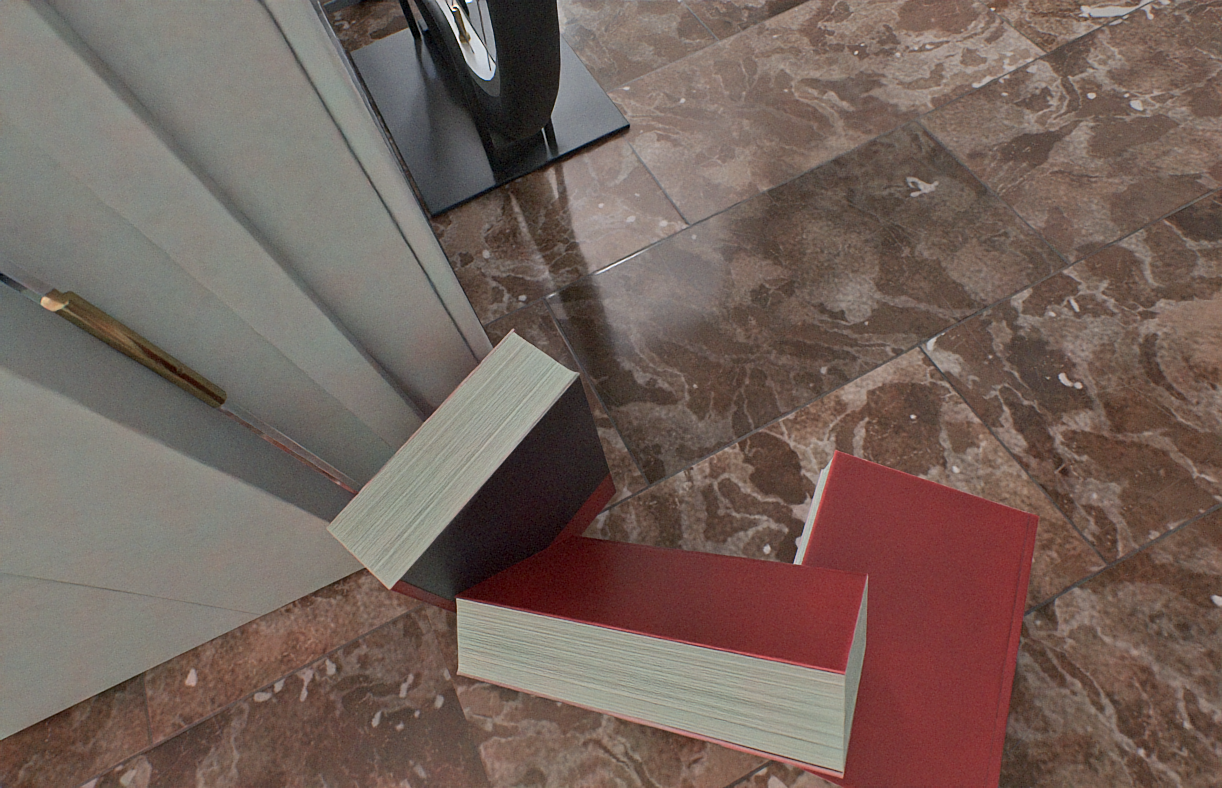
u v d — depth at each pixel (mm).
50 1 171
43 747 459
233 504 325
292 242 265
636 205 601
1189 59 601
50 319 233
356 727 441
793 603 326
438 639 459
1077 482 457
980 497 416
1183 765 385
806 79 645
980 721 365
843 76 641
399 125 671
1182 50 606
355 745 436
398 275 309
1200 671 403
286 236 262
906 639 386
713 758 411
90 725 461
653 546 429
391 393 366
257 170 233
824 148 606
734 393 513
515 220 609
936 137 597
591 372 534
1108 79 602
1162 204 542
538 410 305
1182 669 405
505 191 626
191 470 286
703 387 518
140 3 179
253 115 216
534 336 555
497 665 334
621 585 356
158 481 282
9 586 303
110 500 279
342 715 445
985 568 398
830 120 619
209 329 283
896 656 383
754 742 274
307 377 339
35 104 177
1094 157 569
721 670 279
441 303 341
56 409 224
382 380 352
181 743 449
